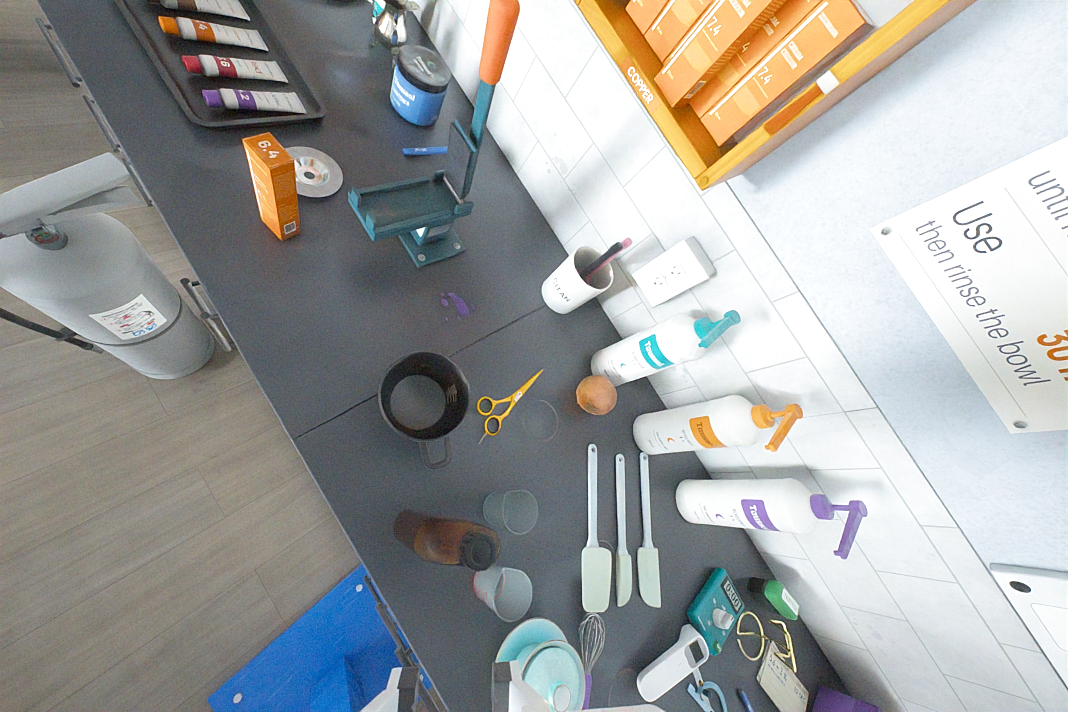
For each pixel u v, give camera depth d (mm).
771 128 377
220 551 1065
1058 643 480
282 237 541
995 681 561
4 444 947
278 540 1132
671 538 696
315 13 725
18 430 966
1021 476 451
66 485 972
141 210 1256
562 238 819
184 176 518
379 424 527
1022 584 481
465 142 473
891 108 403
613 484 677
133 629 943
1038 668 515
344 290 568
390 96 729
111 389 1073
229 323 484
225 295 492
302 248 560
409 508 508
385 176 673
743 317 605
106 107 502
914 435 512
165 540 1022
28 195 571
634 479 703
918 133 397
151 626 958
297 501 1186
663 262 628
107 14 544
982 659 561
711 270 595
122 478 1023
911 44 350
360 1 794
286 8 697
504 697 187
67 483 974
